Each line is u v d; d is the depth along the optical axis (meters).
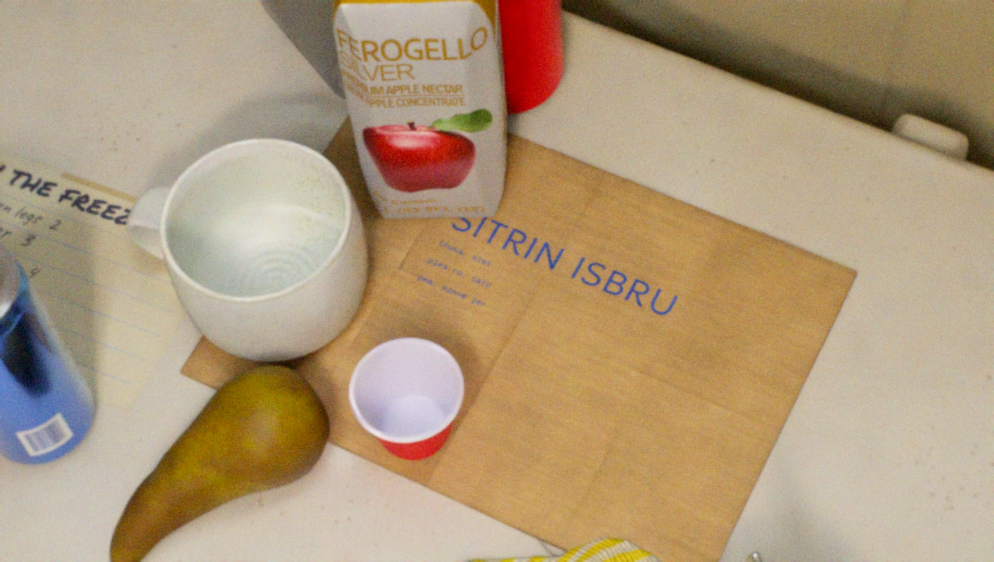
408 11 0.849
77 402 0.933
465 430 0.947
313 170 0.963
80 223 1.028
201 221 0.981
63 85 1.076
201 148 1.049
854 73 1.160
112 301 1.002
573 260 0.993
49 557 0.931
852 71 1.159
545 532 0.917
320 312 0.929
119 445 0.959
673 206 1.007
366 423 0.900
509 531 0.924
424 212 0.998
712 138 1.033
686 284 0.982
